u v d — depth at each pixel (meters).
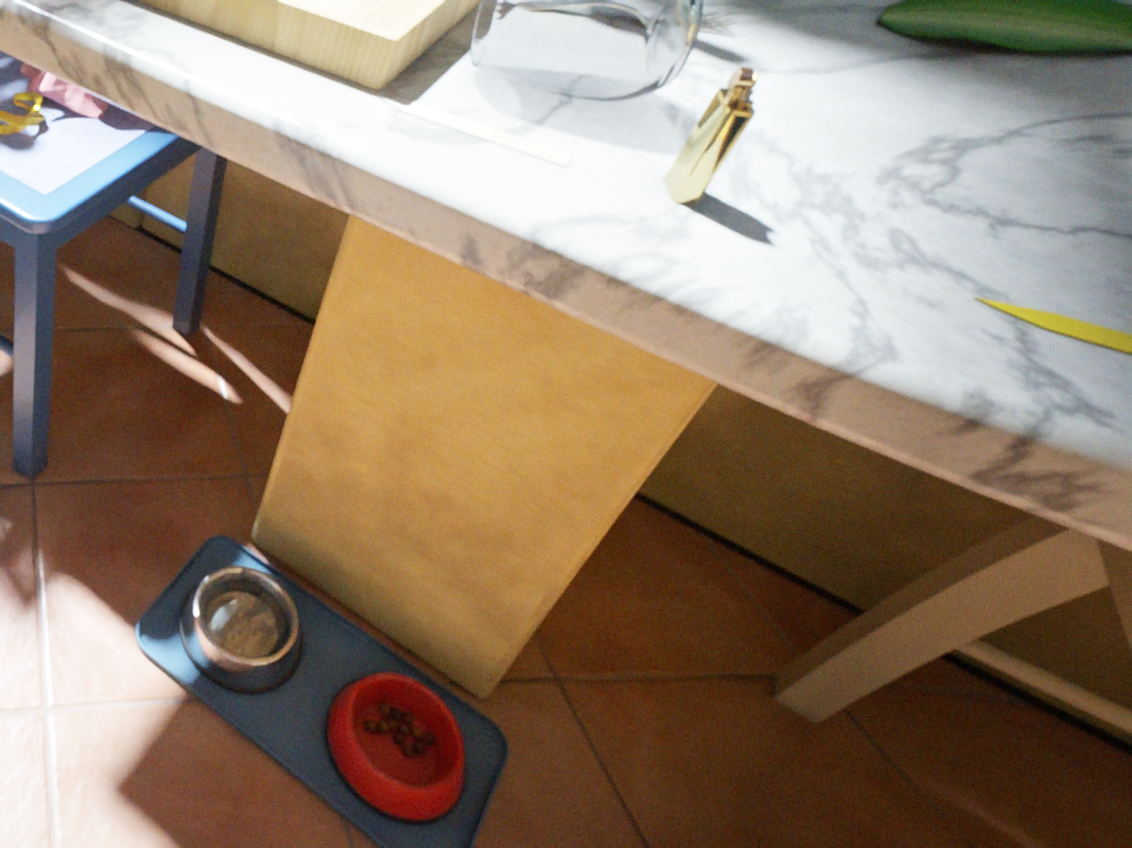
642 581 1.246
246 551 1.220
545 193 0.559
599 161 0.591
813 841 1.042
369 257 0.895
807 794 1.074
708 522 1.309
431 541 1.023
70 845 0.956
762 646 1.194
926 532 1.158
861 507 1.182
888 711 1.157
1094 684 1.161
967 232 0.554
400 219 0.583
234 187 1.555
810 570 1.258
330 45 0.646
